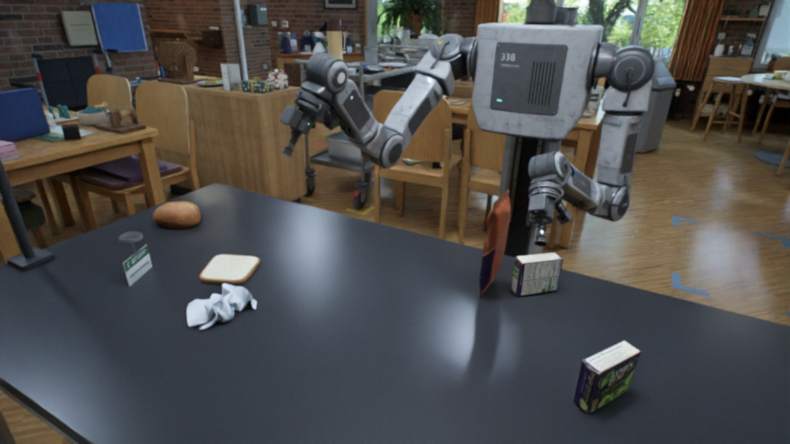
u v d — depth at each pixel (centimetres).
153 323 76.4
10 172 164.2
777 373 67.7
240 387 63.8
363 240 104.9
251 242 103.3
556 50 106.2
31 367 66.8
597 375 57.7
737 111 558.7
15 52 380.1
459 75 124.3
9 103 180.3
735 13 520.2
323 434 56.9
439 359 69.4
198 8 707.0
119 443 55.4
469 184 234.0
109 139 189.4
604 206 111.3
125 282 87.7
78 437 56.8
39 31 391.3
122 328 75.1
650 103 419.8
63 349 70.4
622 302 83.7
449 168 234.1
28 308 79.8
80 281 87.8
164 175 229.2
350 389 63.7
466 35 670.8
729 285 227.9
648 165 405.9
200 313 78.8
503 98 115.6
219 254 98.1
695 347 72.7
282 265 94.2
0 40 369.6
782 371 68.1
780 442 56.7
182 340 72.6
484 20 651.3
